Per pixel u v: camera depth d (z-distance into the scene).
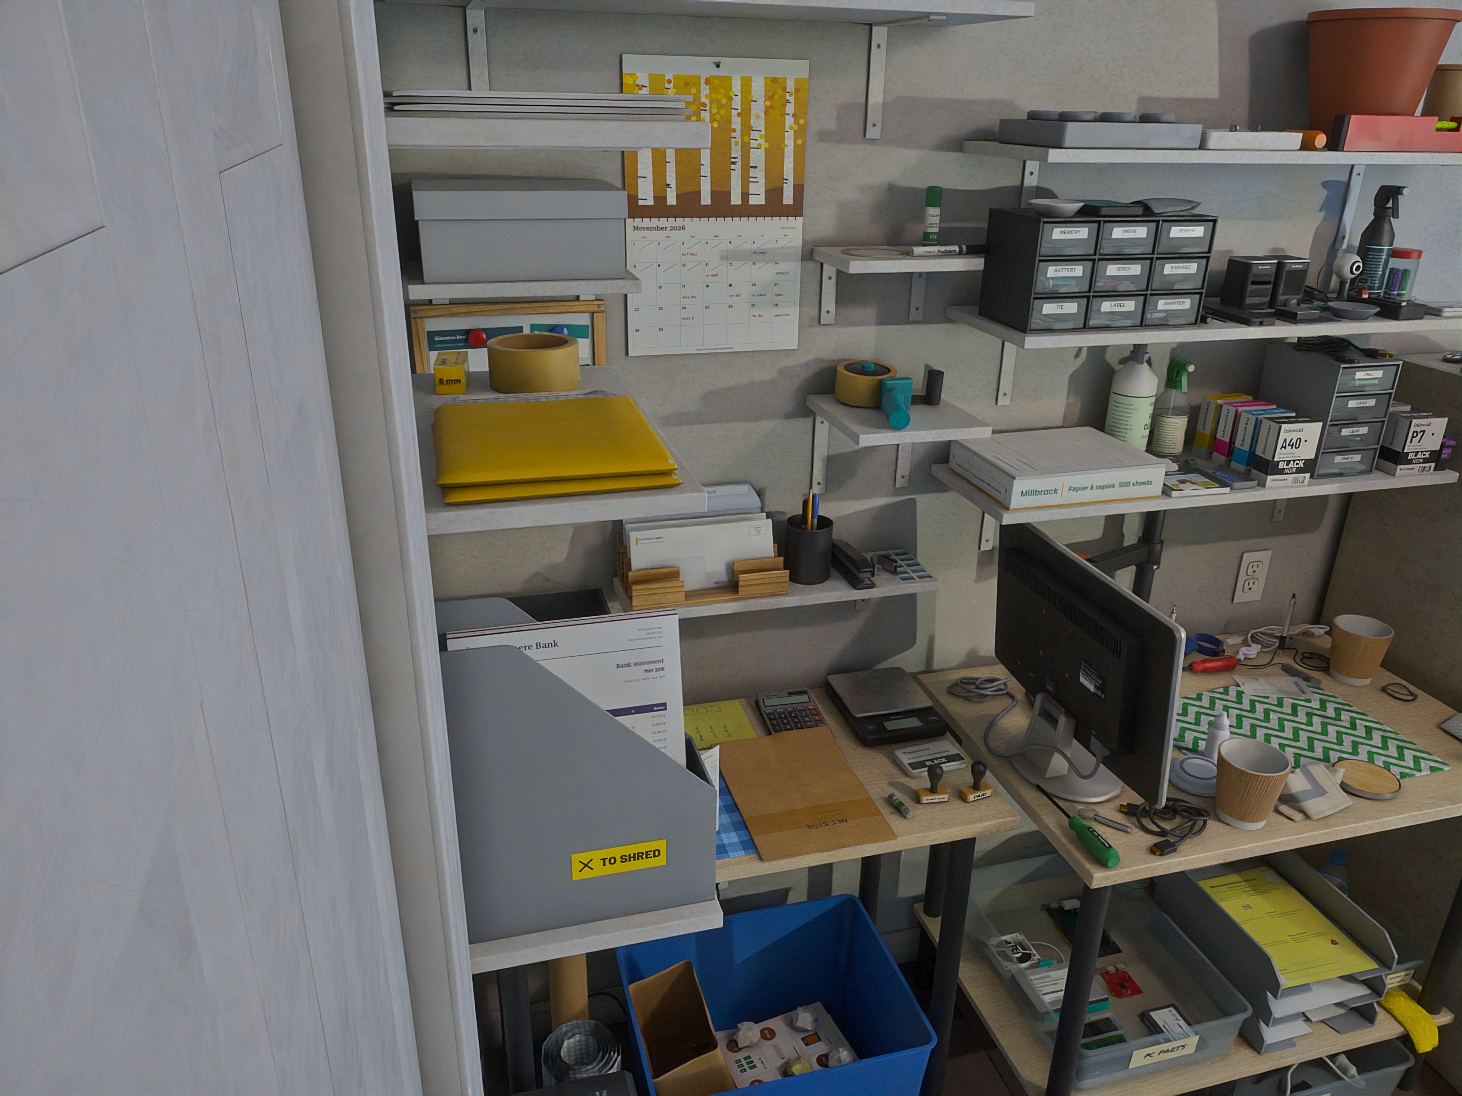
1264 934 2.005
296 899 0.367
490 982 2.087
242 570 0.329
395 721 0.775
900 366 1.827
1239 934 1.939
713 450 1.790
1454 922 1.936
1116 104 1.755
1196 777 1.729
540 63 1.495
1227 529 2.170
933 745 1.811
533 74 1.497
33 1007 0.147
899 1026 1.939
